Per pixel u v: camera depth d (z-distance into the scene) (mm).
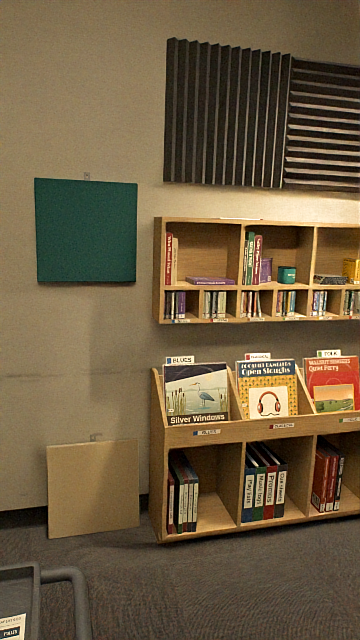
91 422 2311
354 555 2217
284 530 2382
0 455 2228
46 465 2298
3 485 2263
